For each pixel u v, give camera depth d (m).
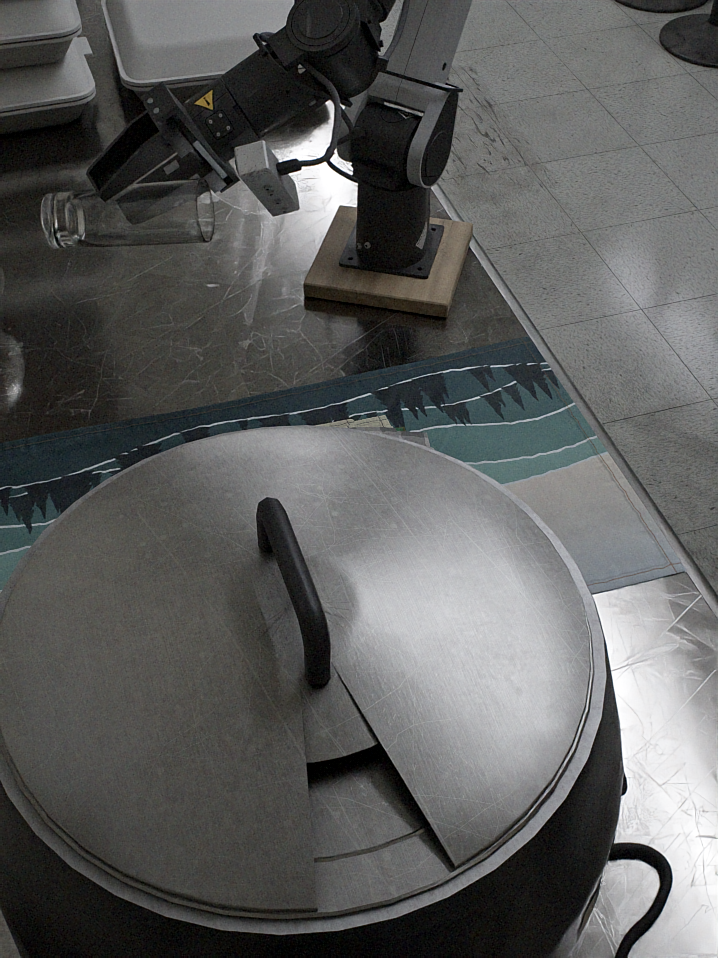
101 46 1.591
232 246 1.282
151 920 0.491
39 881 0.523
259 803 0.508
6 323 1.190
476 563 0.600
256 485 0.635
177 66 1.438
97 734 0.532
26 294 1.223
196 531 0.609
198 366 1.147
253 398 1.114
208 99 0.986
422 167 1.127
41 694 0.549
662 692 0.894
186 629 0.562
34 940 0.548
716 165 3.091
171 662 0.551
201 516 0.617
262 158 0.949
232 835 0.501
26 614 0.583
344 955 0.490
